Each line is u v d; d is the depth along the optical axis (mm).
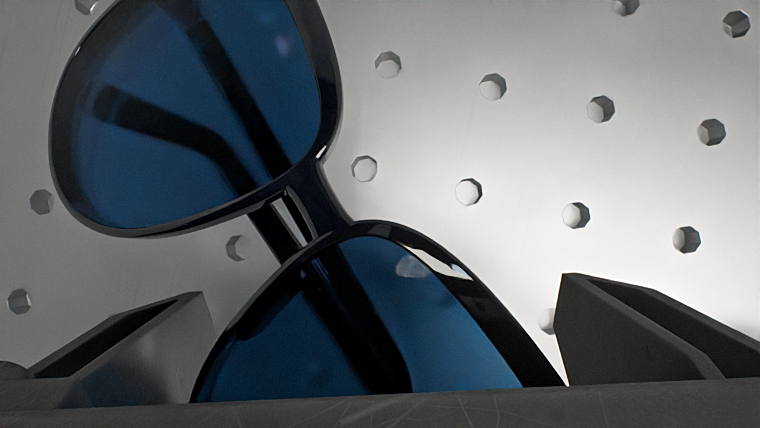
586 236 215
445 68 219
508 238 217
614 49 215
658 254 213
